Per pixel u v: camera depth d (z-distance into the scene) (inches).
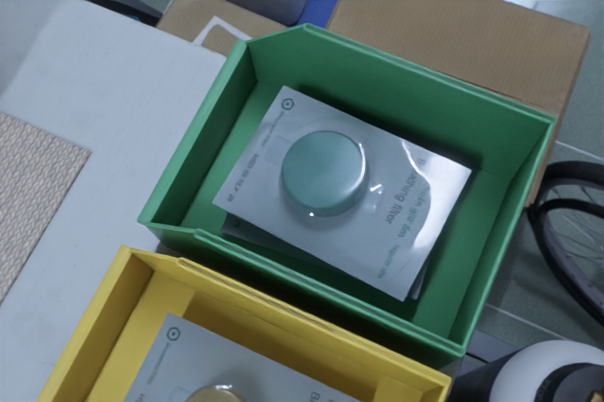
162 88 24.92
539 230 51.10
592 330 56.00
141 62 25.29
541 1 65.50
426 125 22.00
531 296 57.08
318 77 22.28
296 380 20.24
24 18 26.12
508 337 56.16
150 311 22.29
